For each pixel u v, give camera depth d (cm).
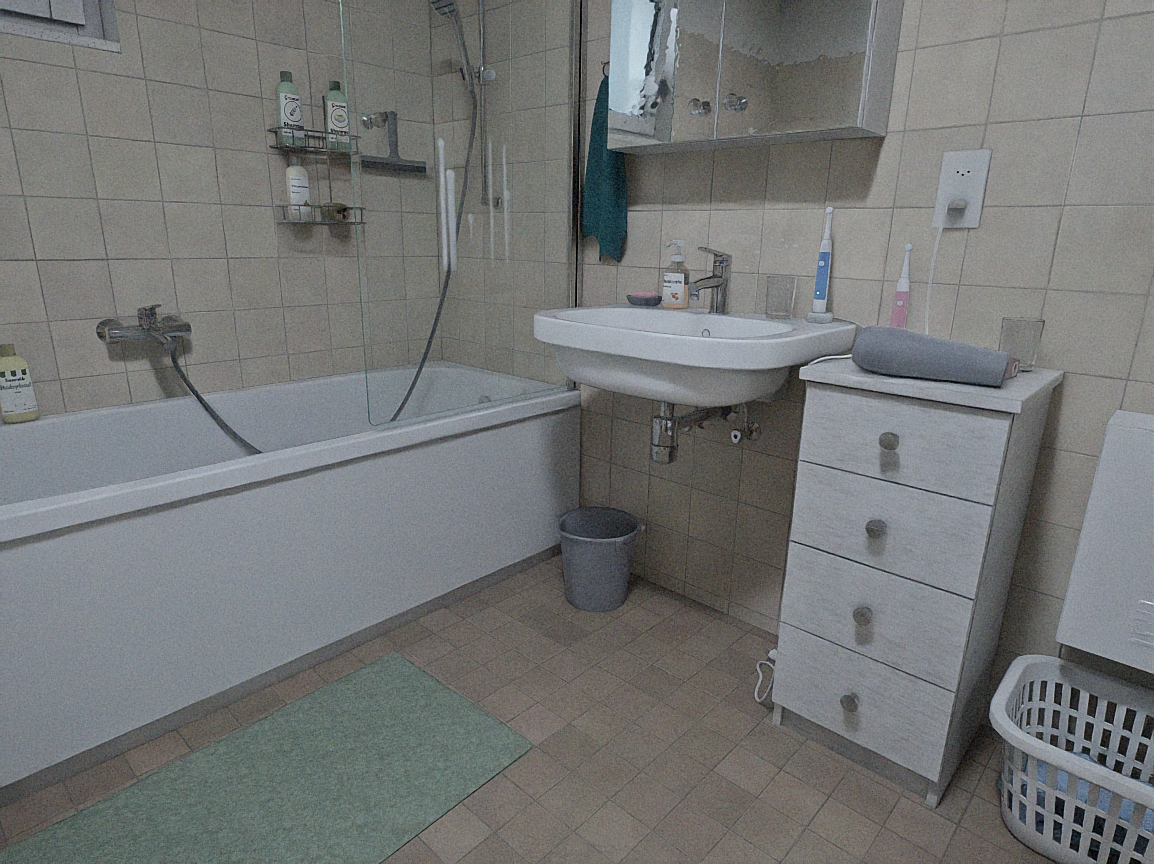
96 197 174.6
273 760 136.6
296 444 218.9
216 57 187.8
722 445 184.4
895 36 135.6
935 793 128.0
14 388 165.7
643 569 213.0
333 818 123.4
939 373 114.5
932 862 117.6
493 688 160.5
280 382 218.2
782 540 177.5
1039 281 129.2
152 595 133.9
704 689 161.5
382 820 123.2
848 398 122.9
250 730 144.7
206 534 139.2
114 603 129.2
